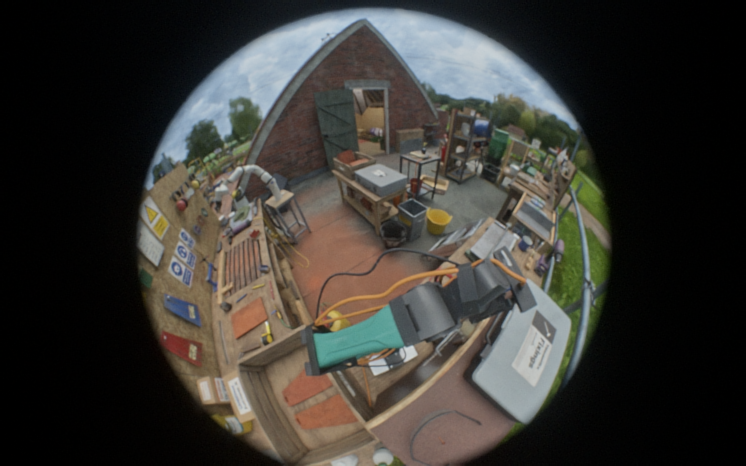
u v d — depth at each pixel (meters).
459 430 0.170
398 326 0.185
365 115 6.407
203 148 29.589
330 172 3.388
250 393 0.324
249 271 0.919
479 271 0.169
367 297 0.219
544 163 2.136
